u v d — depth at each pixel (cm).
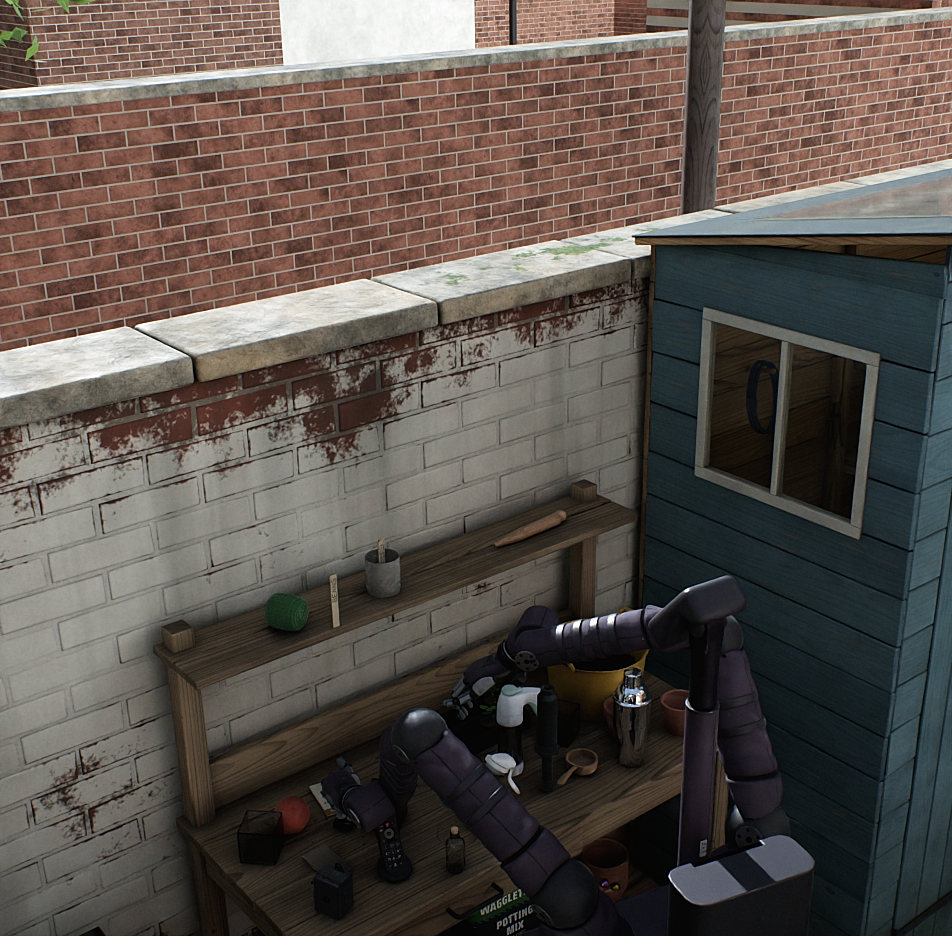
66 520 253.5
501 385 314.6
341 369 283.9
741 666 232.0
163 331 272.2
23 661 256.9
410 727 222.1
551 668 320.0
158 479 263.4
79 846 277.8
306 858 273.0
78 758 271.5
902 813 326.5
